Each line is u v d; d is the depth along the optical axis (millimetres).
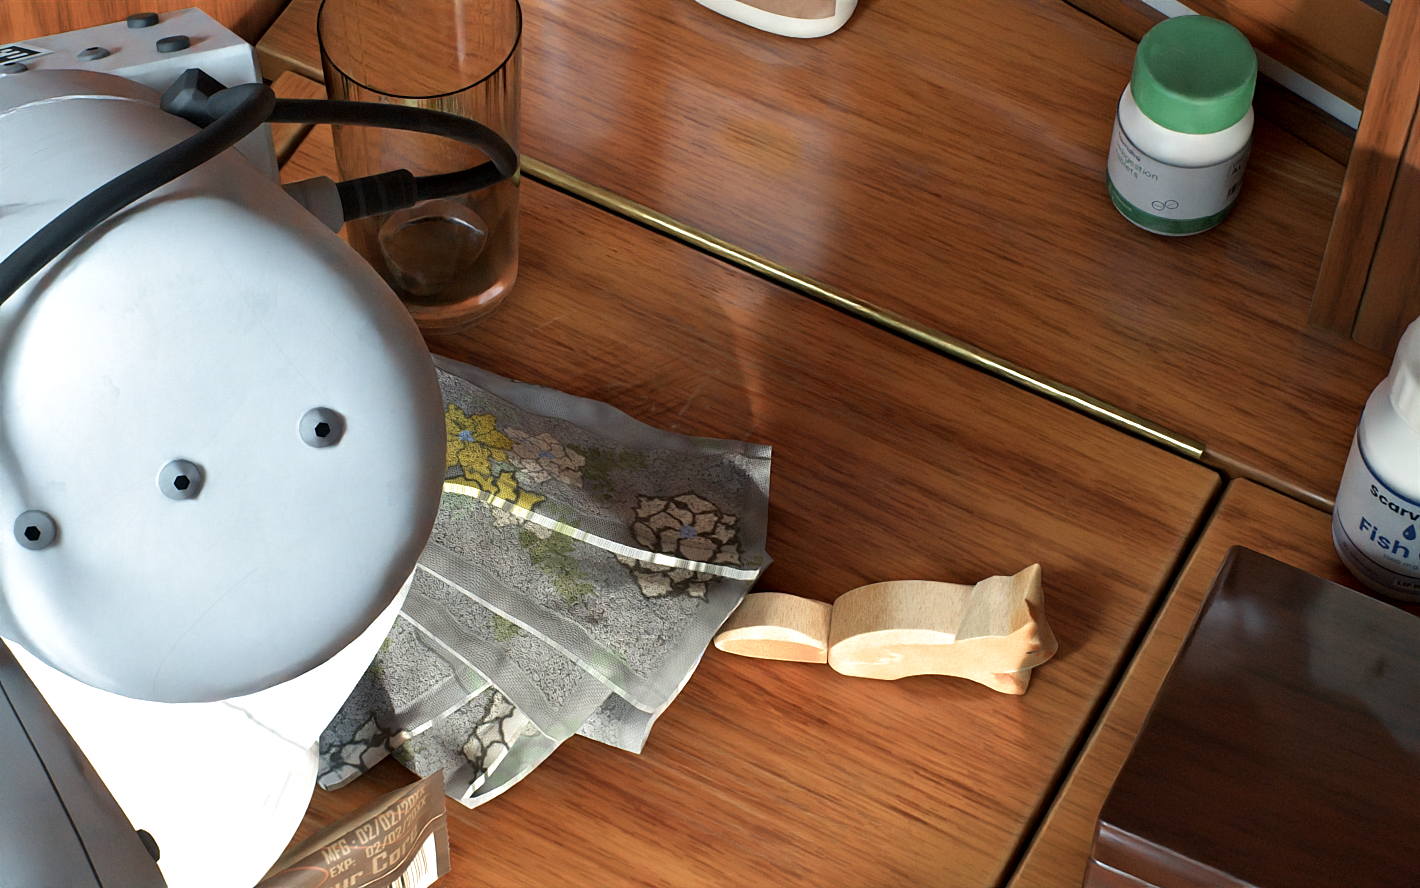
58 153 537
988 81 1261
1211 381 1183
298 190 645
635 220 1229
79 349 482
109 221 493
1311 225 1224
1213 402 1178
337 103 595
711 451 1146
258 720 840
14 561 488
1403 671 1039
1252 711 1030
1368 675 1038
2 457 484
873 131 1246
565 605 1089
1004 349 1190
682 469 1143
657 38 1271
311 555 500
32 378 482
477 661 1084
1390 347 1185
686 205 1225
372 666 1093
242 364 489
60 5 1128
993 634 1083
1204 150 1184
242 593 498
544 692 1081
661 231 1227
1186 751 1022
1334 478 1160
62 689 820
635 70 1261
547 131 1244
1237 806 1011
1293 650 1043
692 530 1118
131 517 489
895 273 1208
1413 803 1013
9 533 487
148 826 852
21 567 489
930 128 1248
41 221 505
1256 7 1221
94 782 527
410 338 504
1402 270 1154
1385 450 1085
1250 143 1197
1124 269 1211
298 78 1256
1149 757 1020
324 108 593
